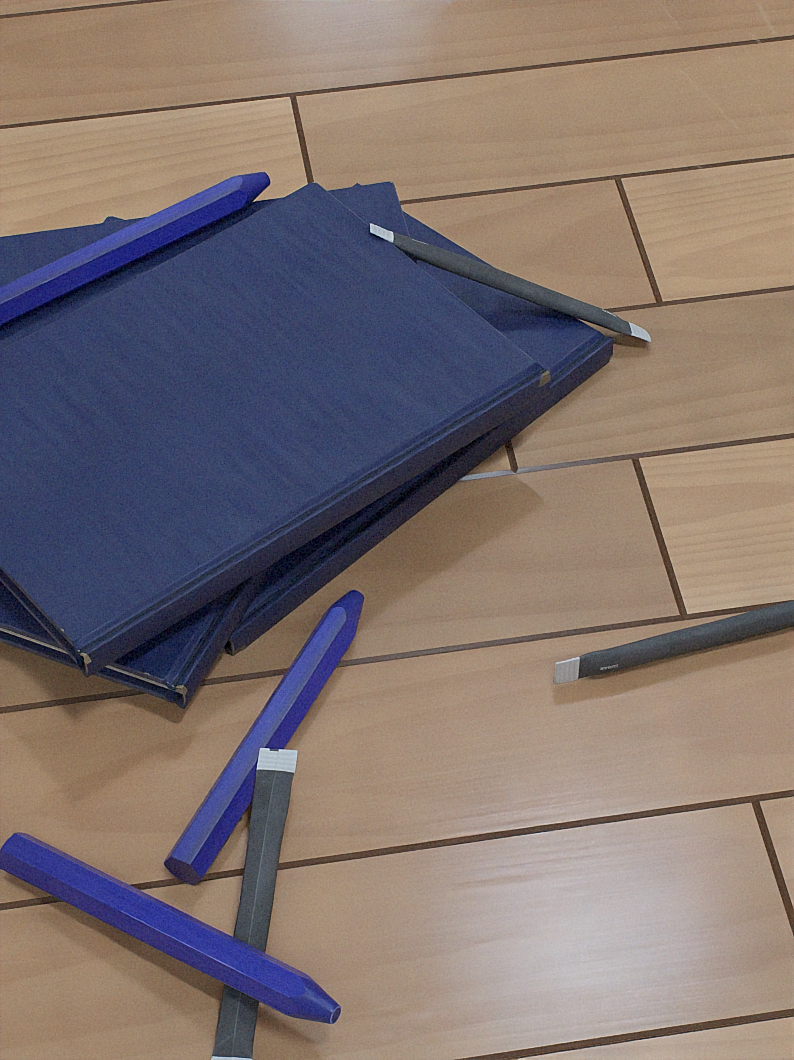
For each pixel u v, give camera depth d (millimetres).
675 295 890
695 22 1002
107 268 847
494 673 771
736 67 982
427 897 715
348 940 705
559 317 867
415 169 942
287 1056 680
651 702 762
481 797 739
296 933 707
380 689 768
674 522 814
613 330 865
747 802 736
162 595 742
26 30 1007
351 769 747
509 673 771
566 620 786
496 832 730
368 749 752
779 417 846
